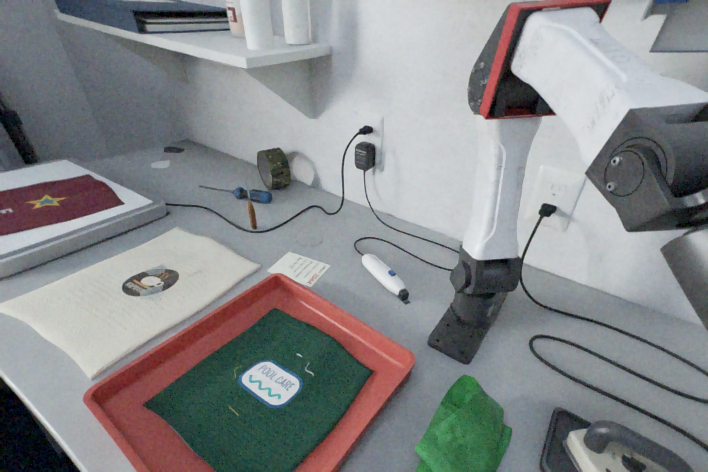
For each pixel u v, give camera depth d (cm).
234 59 72.5
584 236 72.2
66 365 59.6
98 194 94.5
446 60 73.2
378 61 81.6
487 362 59.8
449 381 56.8
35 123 163.7
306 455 47.5
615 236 69.4
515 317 67.9
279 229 90.6
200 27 94.5
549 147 69.1
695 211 26.8
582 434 47.9
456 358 59.6
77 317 66.4
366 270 77.9
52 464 139.4
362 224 93.0
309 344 61.0
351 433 46.8
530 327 66.1
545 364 60.0
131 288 72.2
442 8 70.2
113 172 114.4
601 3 41.7
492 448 46.4
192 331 60.5
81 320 65.9
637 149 28.2
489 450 45.9
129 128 162.9
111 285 72.6
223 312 64.0
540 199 73.2
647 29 56.9
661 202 26.5
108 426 48.1
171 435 50.2
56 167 106.8
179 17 93.9
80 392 55.9
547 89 39.6
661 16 55.8
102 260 80.1
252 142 119.1
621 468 45.3
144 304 68.8
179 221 92.9
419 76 77.6
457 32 70.2
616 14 57.9
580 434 47.8
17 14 152.3
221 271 76.4
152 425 51.4
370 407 52.9
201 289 72.0
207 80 119.0
